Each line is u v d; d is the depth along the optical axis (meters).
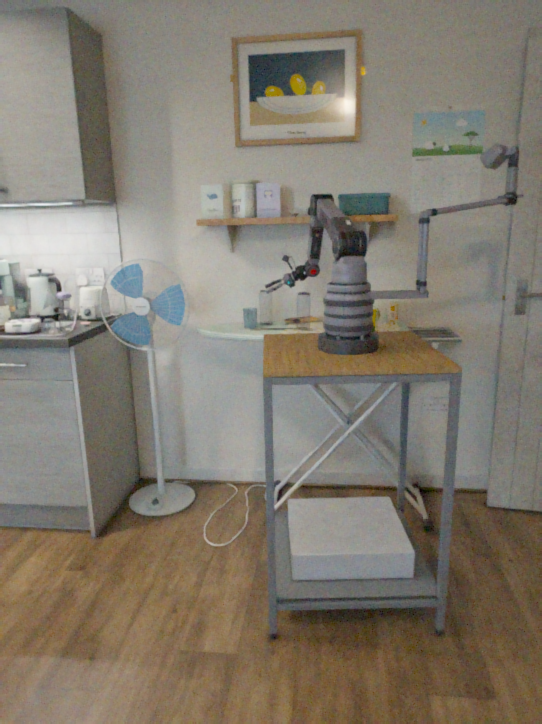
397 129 2.354
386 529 1.931
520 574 2.062
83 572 2.134
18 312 2.605
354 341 1.707
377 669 1.635
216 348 2.698
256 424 2.775
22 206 2.620
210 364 2.722
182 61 2.385
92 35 2.306
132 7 2.354
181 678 1.618
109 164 2.491
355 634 1.777
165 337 2.714
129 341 2.741
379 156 2.390
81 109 2.210
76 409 2.228
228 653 1.709
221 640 1.764
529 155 2.151
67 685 1.602
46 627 1.840
